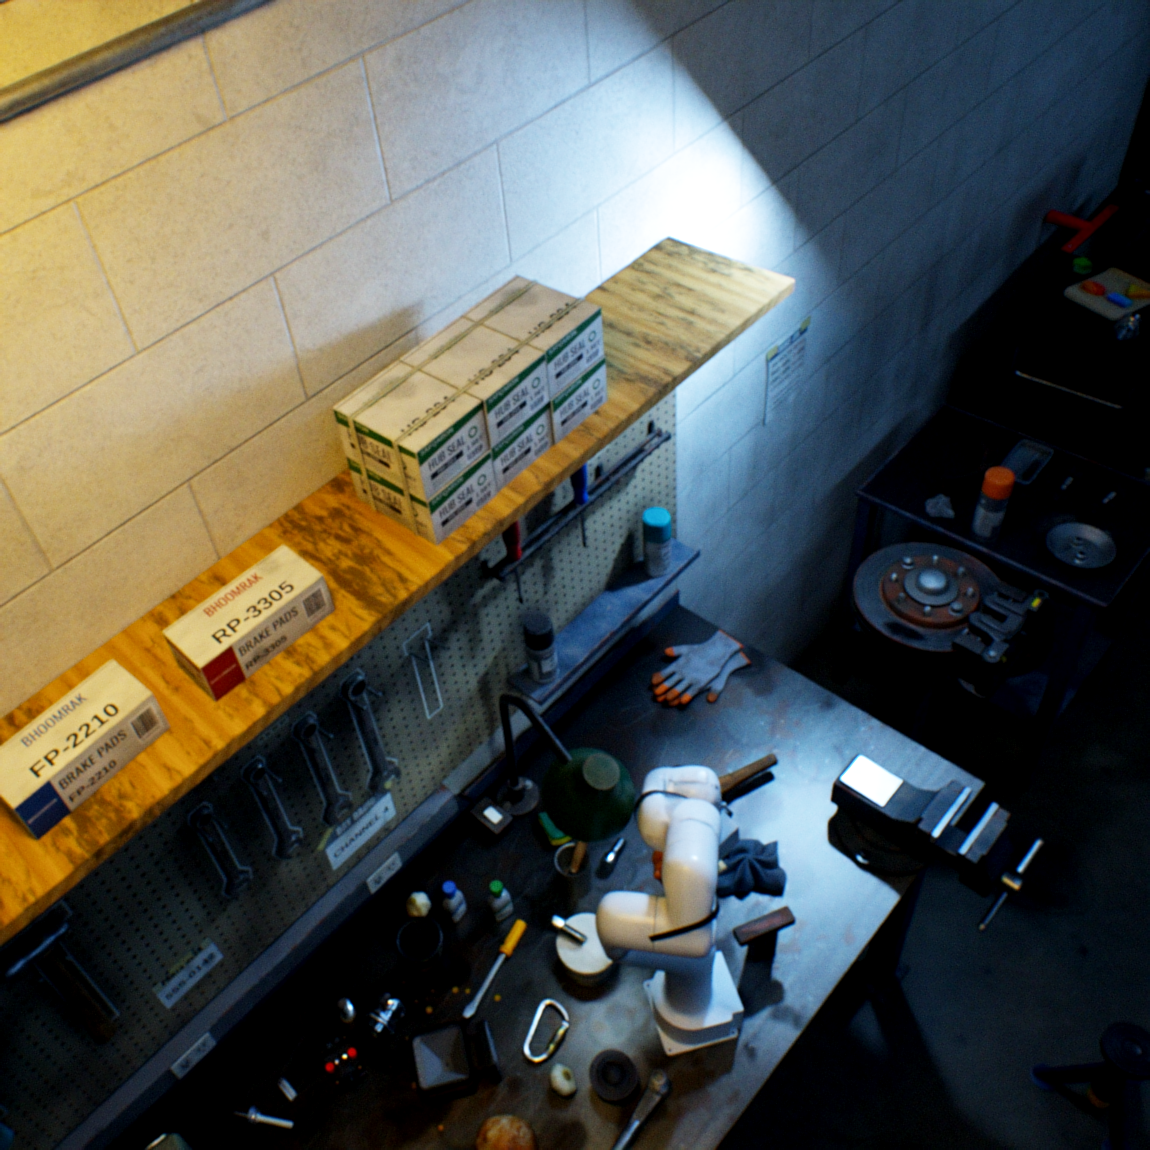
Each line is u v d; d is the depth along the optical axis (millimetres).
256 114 1287
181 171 1249
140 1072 1899
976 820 3094
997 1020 2717
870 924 2035
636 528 2339
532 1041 1968
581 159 1734
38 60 1087
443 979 2055
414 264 1572
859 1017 2765
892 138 2457
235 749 1330
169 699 1375
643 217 1916
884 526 3581
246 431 1482
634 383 1699
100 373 1286
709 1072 1892
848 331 2731
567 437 1629
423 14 1396
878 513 3483
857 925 2037
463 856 2244
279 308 1433
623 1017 1976
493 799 2328
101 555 1398
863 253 2602
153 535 1444
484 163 1585
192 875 1771
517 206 1674
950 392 3480
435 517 1474
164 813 1660
